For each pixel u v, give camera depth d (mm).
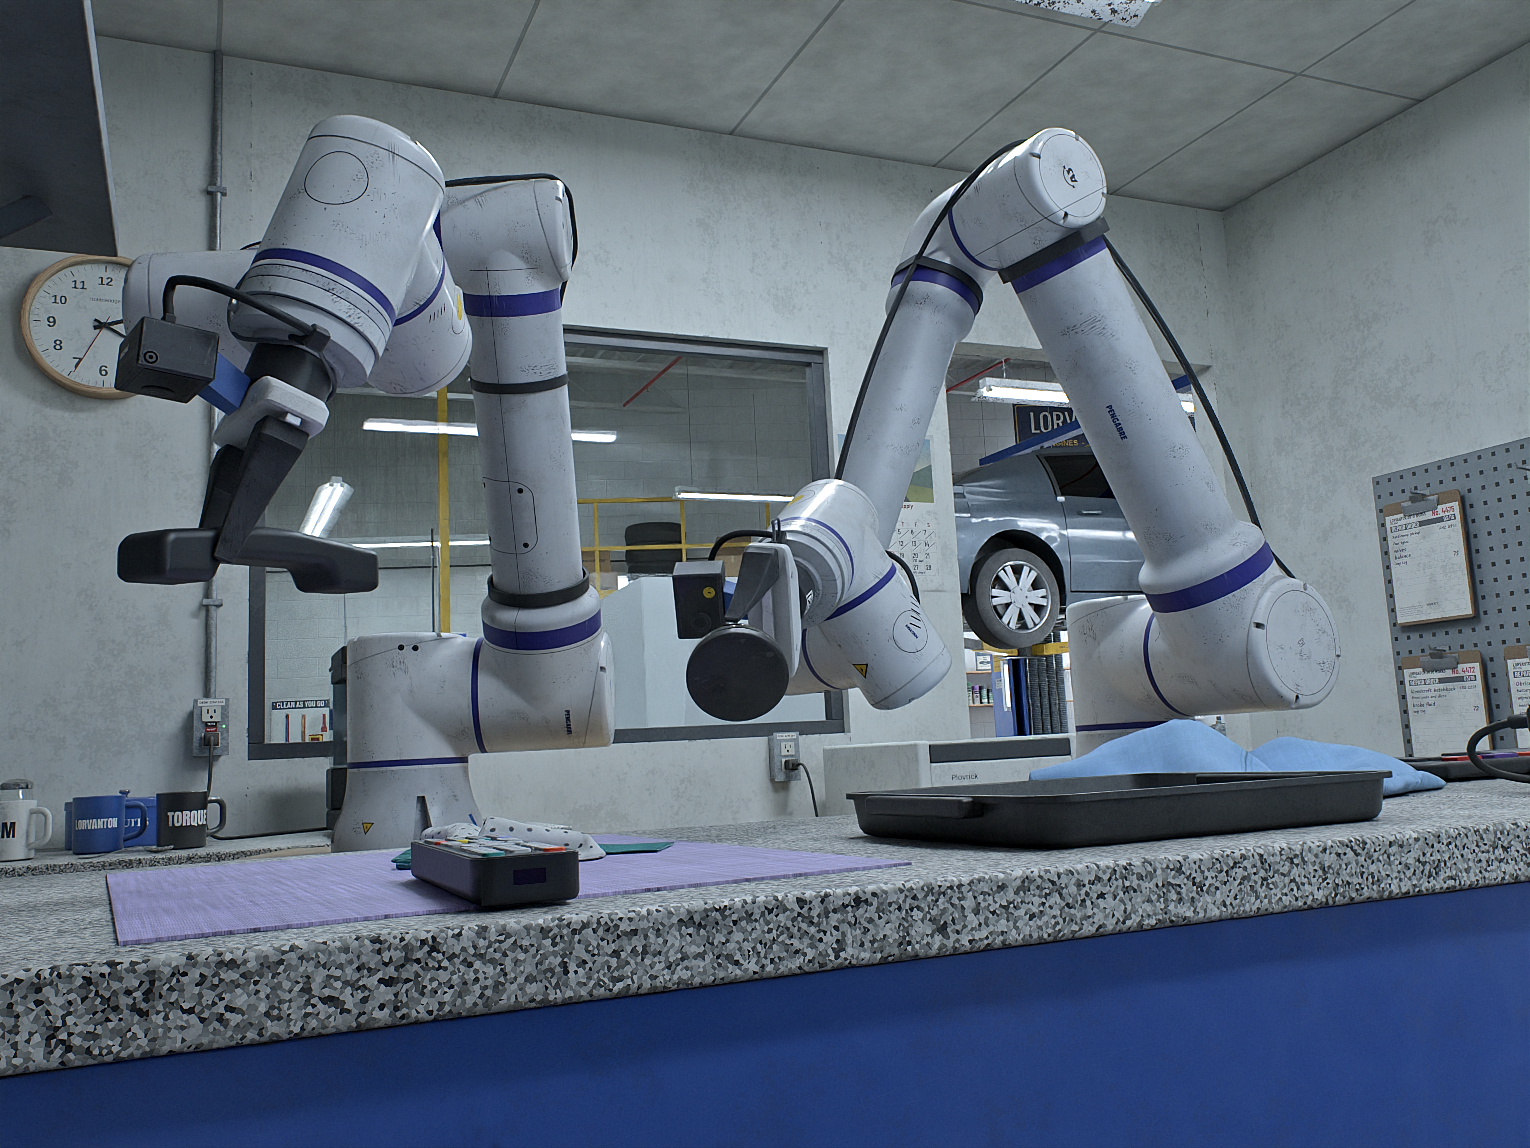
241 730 2700
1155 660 1644
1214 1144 649
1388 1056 702
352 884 708
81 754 2577
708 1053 552
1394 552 3406
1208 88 3273
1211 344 3956
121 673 2627
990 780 2789
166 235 2790
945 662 1332
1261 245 3906
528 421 1602
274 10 2737
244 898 658
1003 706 12048
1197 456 1547
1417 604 3339
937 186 3632
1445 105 3337
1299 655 1549
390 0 2722
